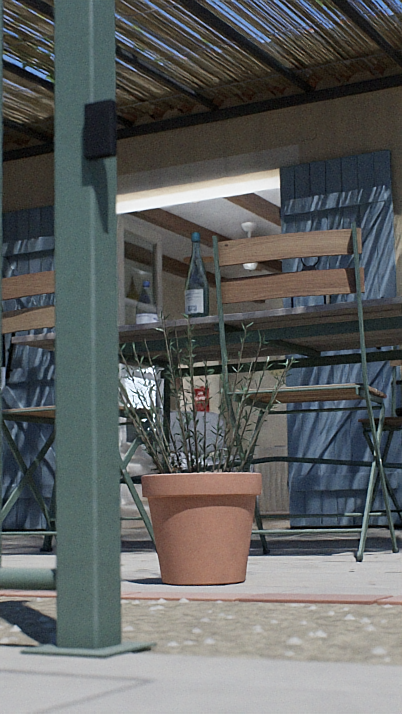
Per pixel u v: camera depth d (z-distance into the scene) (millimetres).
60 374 1186
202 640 1254
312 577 2262
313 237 3013
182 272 11183
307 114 6895
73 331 1184
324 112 6844
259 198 8862
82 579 1147
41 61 6359
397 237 6549
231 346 4206
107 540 1164
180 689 905
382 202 6531
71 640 1146
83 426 1166
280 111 6981
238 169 7071
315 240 3011
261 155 7008
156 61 6426
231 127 7127
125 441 7620
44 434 7461
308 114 6891
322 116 6847
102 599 1147
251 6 5695
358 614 1507
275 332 3615
